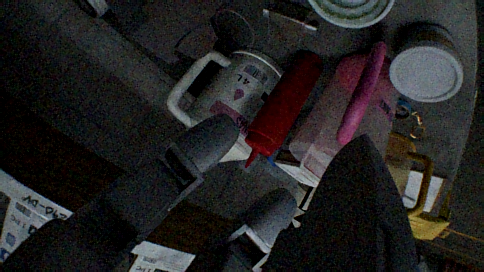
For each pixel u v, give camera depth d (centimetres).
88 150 38.4
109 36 38.9
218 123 9.3
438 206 42.8
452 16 11.3
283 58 33.2
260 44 33.2
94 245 5.1
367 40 20.6
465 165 120.3
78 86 37.1
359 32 20.4
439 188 35.1
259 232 9.3
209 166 9.0
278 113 25.2
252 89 33.1
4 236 13.5
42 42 29.6
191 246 30.1
